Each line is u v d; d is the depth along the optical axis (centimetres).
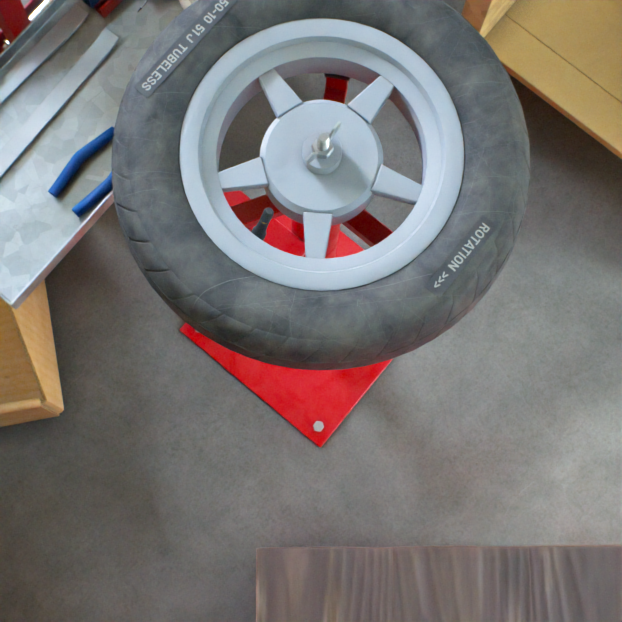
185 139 102.3
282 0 104.4
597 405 182.1
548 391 182.4
